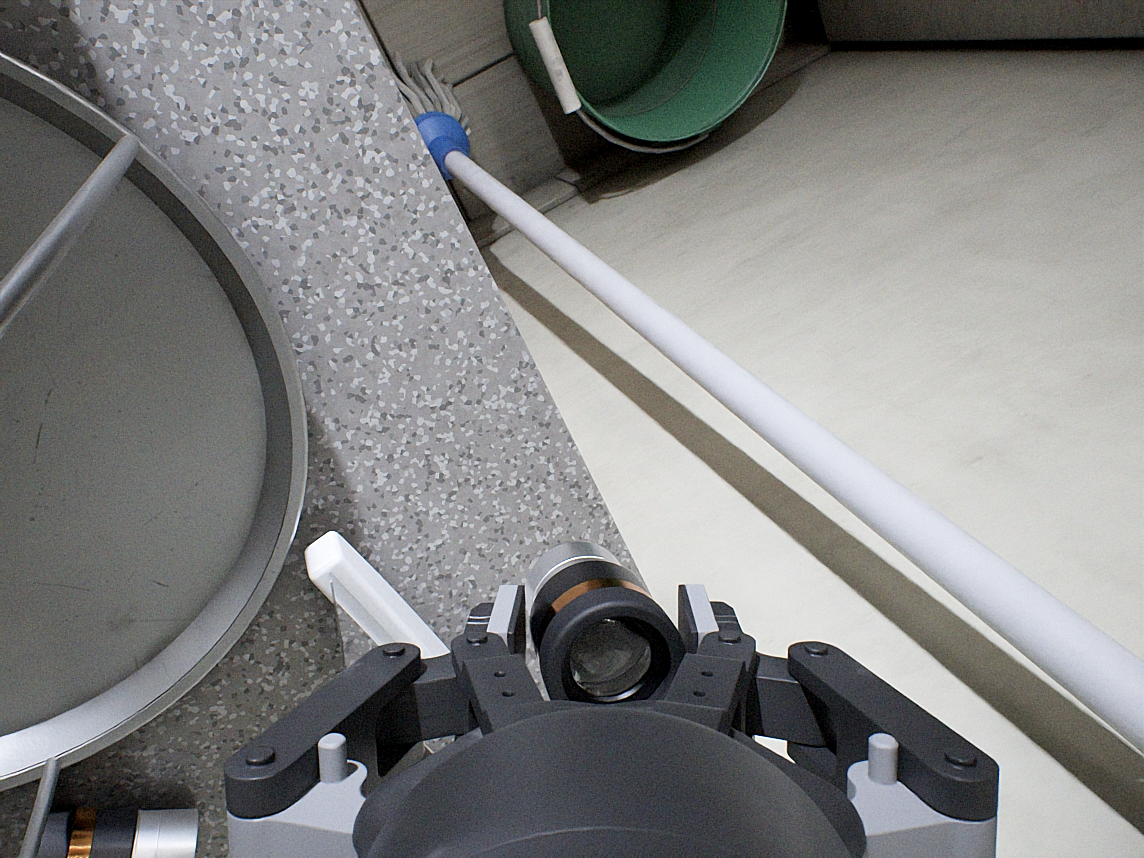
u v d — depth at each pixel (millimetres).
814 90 1146
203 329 345
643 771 118
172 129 324
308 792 176
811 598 475
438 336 378
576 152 1290
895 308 668
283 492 367
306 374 367
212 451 362
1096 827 337
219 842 430
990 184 761
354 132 342
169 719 401
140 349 341
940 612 437
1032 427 513
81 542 359
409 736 215
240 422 361
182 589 378
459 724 219
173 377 348
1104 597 410
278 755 174
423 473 397
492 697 183
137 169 314
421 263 366
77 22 306
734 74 1109
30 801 394
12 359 330
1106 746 359
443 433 394
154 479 359
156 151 325
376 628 368
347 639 324
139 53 314
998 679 398
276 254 348
